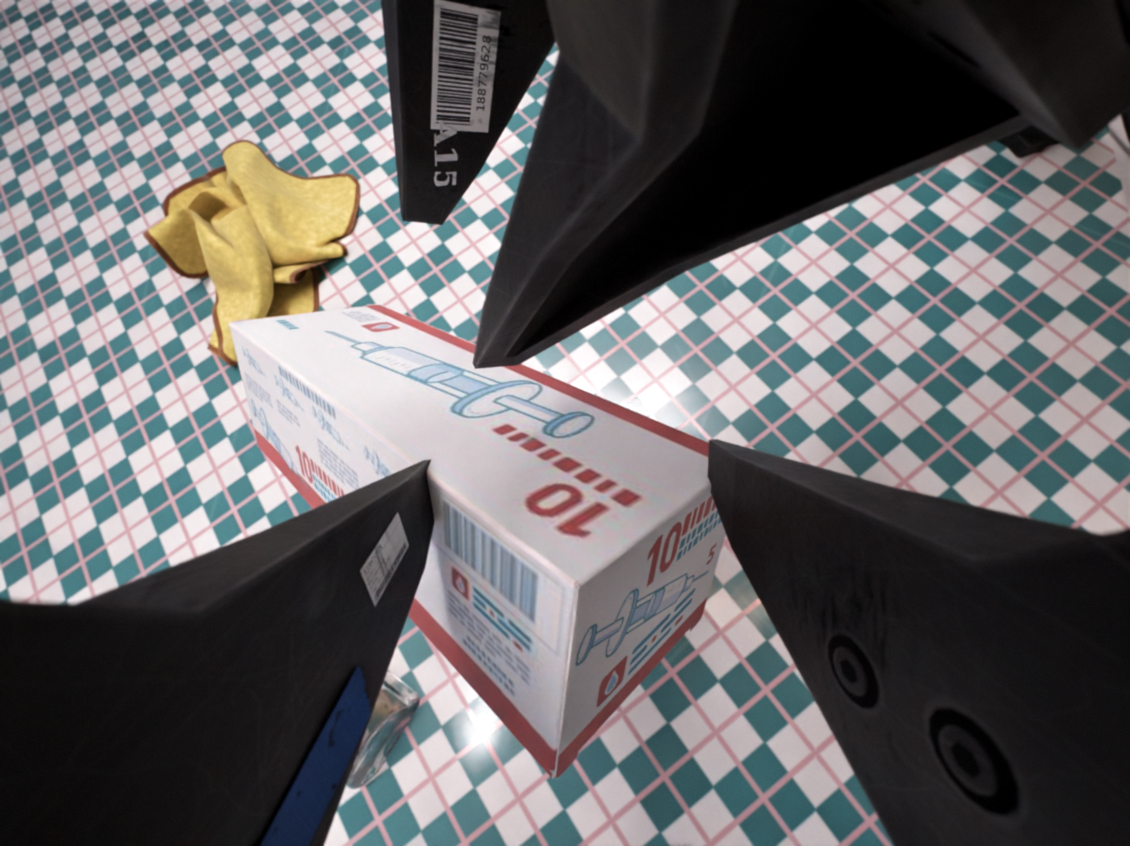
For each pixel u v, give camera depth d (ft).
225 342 1.149
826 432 0.953
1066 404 0.916
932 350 0.979
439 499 0.308
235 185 1.132
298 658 0.184
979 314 0.990
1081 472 0.877
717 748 0.813
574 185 0.169
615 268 0.268
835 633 0.204
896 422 0.943
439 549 0.329
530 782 0.830
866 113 0.199
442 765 0.854
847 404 0.965
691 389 1.014
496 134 0.355
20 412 1.205
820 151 0.208
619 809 0.803
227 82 1.505
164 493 1.086
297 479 0.542
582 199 0.167
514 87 0.338
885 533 0.170
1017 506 0.872
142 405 1.167
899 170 0.193
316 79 1.460
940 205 1.078
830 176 0.205
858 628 0.190
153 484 1.097
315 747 0.191
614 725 0.841
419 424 0.370
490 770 0.842
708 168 0.225
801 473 0.233
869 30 0.188
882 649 0.179
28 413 1.201
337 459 0.427
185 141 1.443
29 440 1.175
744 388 1.001
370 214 1.269
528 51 0.326
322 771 0.195
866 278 1.045
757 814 0.779
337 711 0.205
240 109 1.458
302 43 1.520
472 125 0.341
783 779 0.789
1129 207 1.034
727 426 0.981
